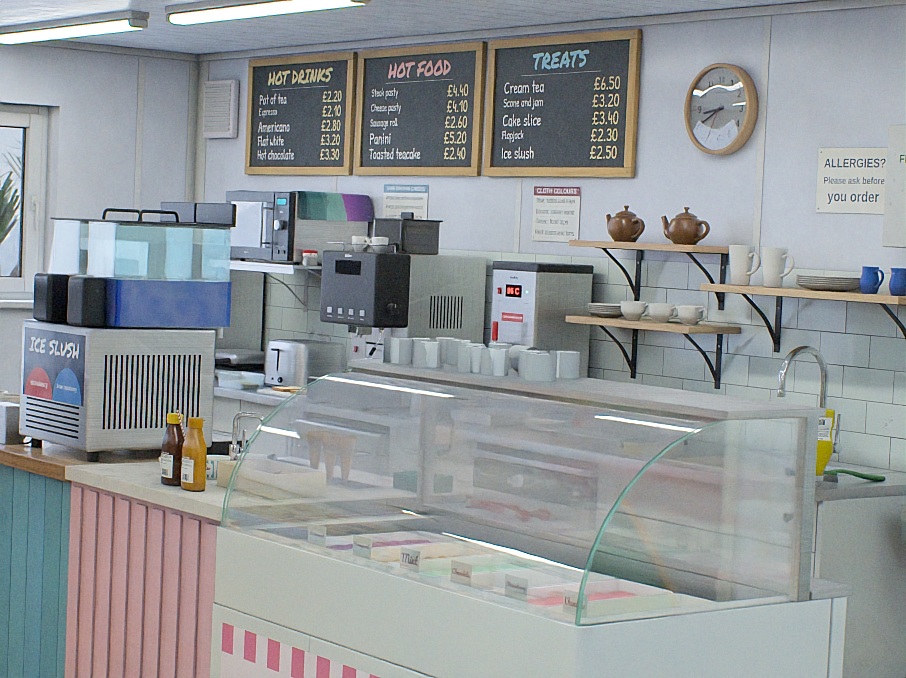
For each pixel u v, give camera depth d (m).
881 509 5.574
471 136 7.583
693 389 6.642
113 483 4.939
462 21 7.271
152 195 9.122
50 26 7.909
